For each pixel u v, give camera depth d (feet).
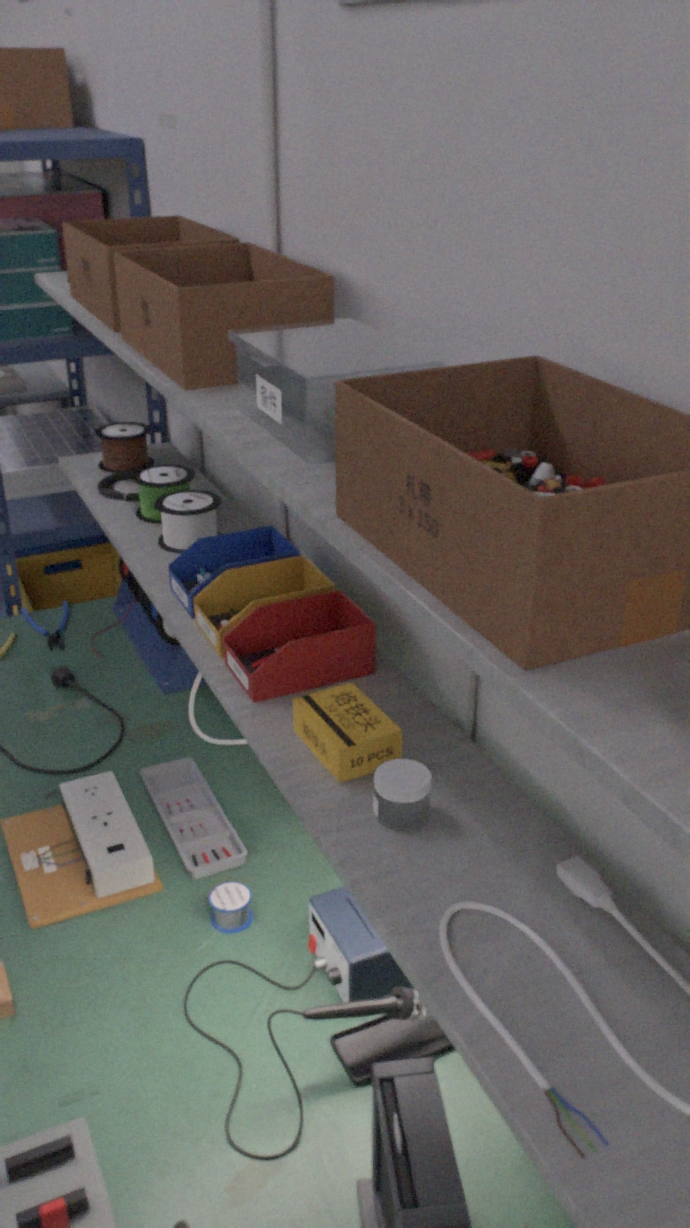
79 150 6.789
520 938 3.227
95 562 9.398
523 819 3.732
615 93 2.885
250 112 5.224
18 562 9.100
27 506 8.129
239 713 4.339
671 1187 2.514
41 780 5.808
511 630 2.319
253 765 5.930
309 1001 4.444
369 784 3.913
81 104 8.261
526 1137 2.636
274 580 5.101
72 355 7.299
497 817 3.742
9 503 8.184
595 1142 2.619
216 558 5.387
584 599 2.286
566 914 3.317
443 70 3.618
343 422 2.913
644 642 2.416
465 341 3.827
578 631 2.318
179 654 6.516
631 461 2.846
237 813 5.552
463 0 3.435
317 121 4.570
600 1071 2.803
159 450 7.261
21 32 9.778
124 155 6.914
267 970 4.595
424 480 2.550
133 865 4.944
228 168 5.646
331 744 3.907
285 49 4.721
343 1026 4.328
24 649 7.099
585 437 3.007
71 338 7.336
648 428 2.759
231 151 5.558
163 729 6.249
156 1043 4.254
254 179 5.345
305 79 4.597
